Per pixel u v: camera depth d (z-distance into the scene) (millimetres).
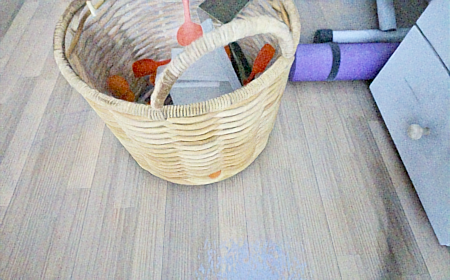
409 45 549
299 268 525
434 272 522
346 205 592
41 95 759
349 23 936
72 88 773
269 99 446
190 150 457
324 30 821
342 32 824
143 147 450
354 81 790
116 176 628
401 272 522
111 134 690
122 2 553
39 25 927
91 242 550
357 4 996
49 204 592
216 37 260
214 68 669
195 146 439
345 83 786
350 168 640
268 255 537
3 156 655
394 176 629
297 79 743
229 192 608
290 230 564
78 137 685
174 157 478
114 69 607
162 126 388
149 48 687
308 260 533
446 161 473
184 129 378
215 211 585
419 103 530
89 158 653
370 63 706
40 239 553
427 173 519
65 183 618
